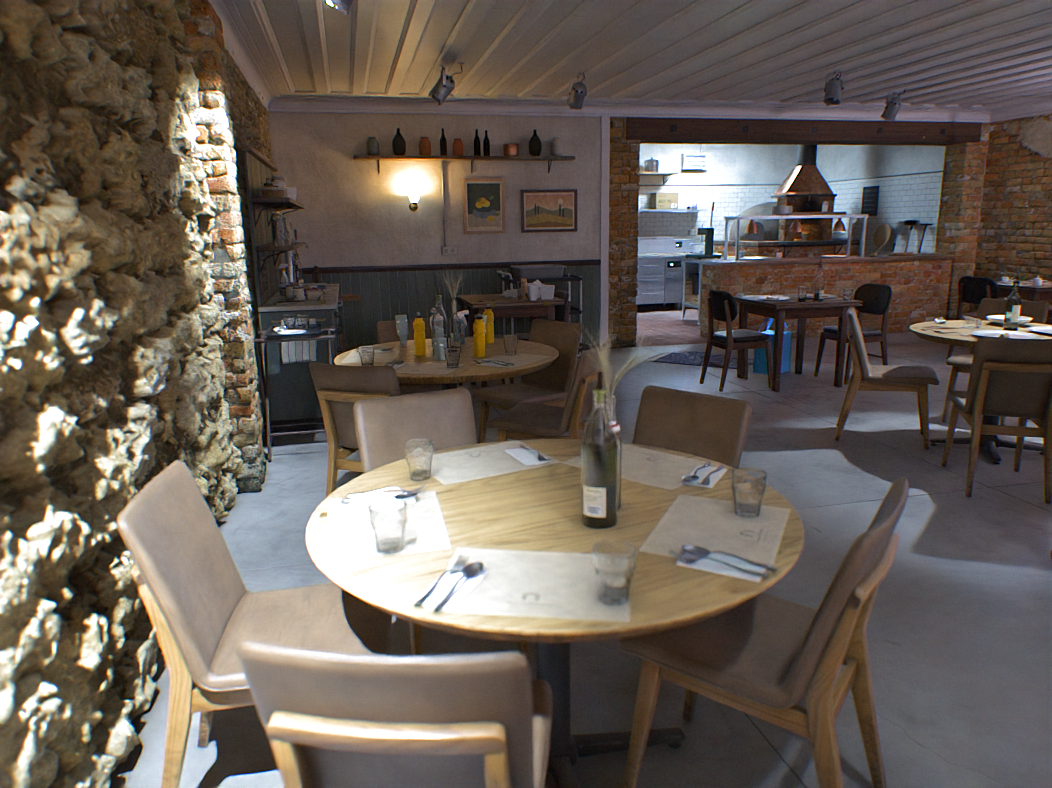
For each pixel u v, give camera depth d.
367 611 1.935
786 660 1.721
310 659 1.066
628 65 6.239
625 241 8.446
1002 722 2.169
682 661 1.705
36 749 1.488
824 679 1.550
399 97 7.426
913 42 5.485
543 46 5.411
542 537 1.668
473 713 1.091
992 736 2.112
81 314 1.876
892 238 10.938
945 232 9.599
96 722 1.846
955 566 3.140
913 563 3.173
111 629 2.062
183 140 3.431
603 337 8.609
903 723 2.172
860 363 4.754
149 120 2.782
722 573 1.479
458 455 2.270
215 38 3.755
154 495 1.767
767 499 1.871
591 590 1.424
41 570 1.629
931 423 5.313
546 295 6.250
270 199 5.026
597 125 8.095
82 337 1.894
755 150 12.778
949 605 2.826
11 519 1.608
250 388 4.043
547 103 7.829
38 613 1.523
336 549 1.624
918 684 2.352
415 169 7.765
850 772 1.984
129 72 2.585
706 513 1.788
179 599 1.662
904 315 9.512
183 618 1.648
